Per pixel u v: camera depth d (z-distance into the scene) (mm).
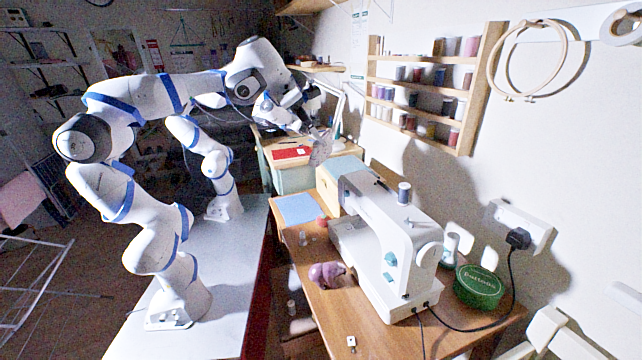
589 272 558
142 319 893
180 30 2479
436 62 760
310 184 1341
